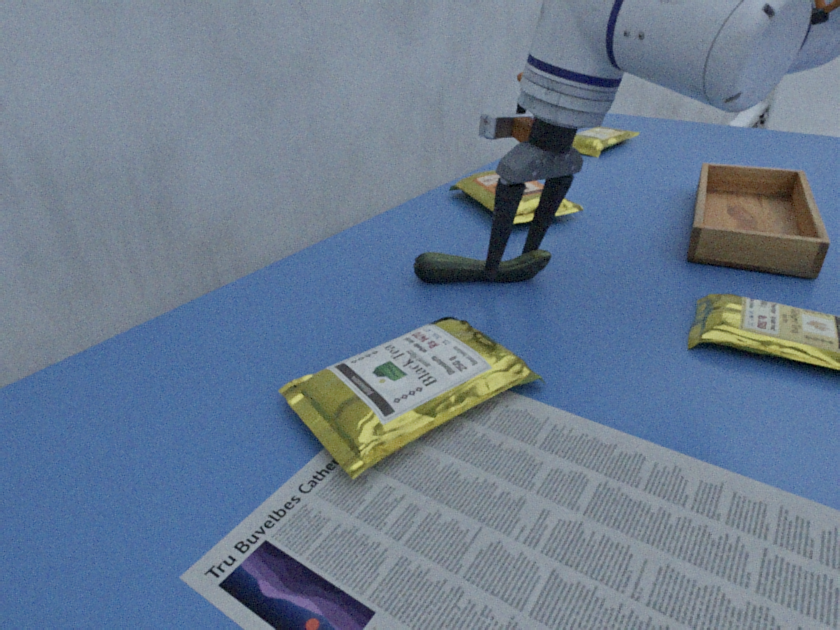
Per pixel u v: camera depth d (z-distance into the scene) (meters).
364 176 1.105
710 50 0.444
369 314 0.681
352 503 0.438
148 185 0.765
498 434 0.497
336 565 0.392
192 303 0.719
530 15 1.433
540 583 0.375
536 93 0.582
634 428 0.498
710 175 0.976
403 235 0.883
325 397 0.491
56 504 0.447
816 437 0.482
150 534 0.420
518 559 0.391
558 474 0.456
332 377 0.510
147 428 0.520
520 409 0.524
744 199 0.936
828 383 0.542
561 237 0.856
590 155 1.215
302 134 0.952
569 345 0.611
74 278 0.722
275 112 0.896
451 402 0.495
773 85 0.481
